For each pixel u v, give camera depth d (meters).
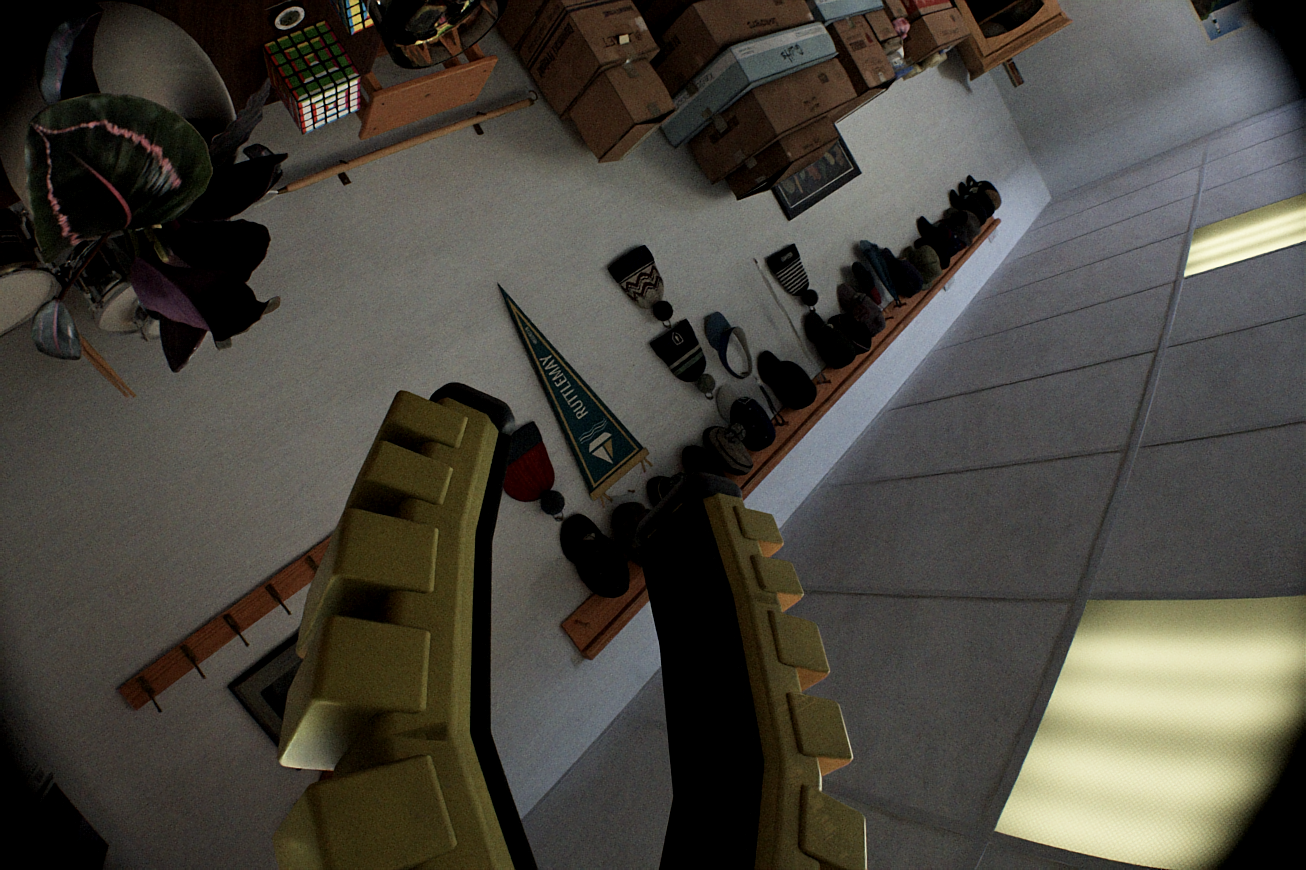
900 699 1.402
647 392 2.272
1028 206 4.501
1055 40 4.200
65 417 1.335
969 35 3.553
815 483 2.667
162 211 0.328
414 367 1.830
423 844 0.055
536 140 2.207
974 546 1.732
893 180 3.469
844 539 2.165
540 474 1.959
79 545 1.308
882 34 3.000
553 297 2.129
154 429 1.441
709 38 2.138
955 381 2.806
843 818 0.083
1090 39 4.044
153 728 1.319
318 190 1.762
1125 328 2.291
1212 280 2.183
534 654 1.869
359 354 1.751
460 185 2.014
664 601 0.115
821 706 0.096
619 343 2.244
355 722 0.063
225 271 0.343
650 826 1.471
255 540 1.525
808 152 2.451
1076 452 1.818
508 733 1.782
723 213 2.659
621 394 2.209
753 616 0.102
